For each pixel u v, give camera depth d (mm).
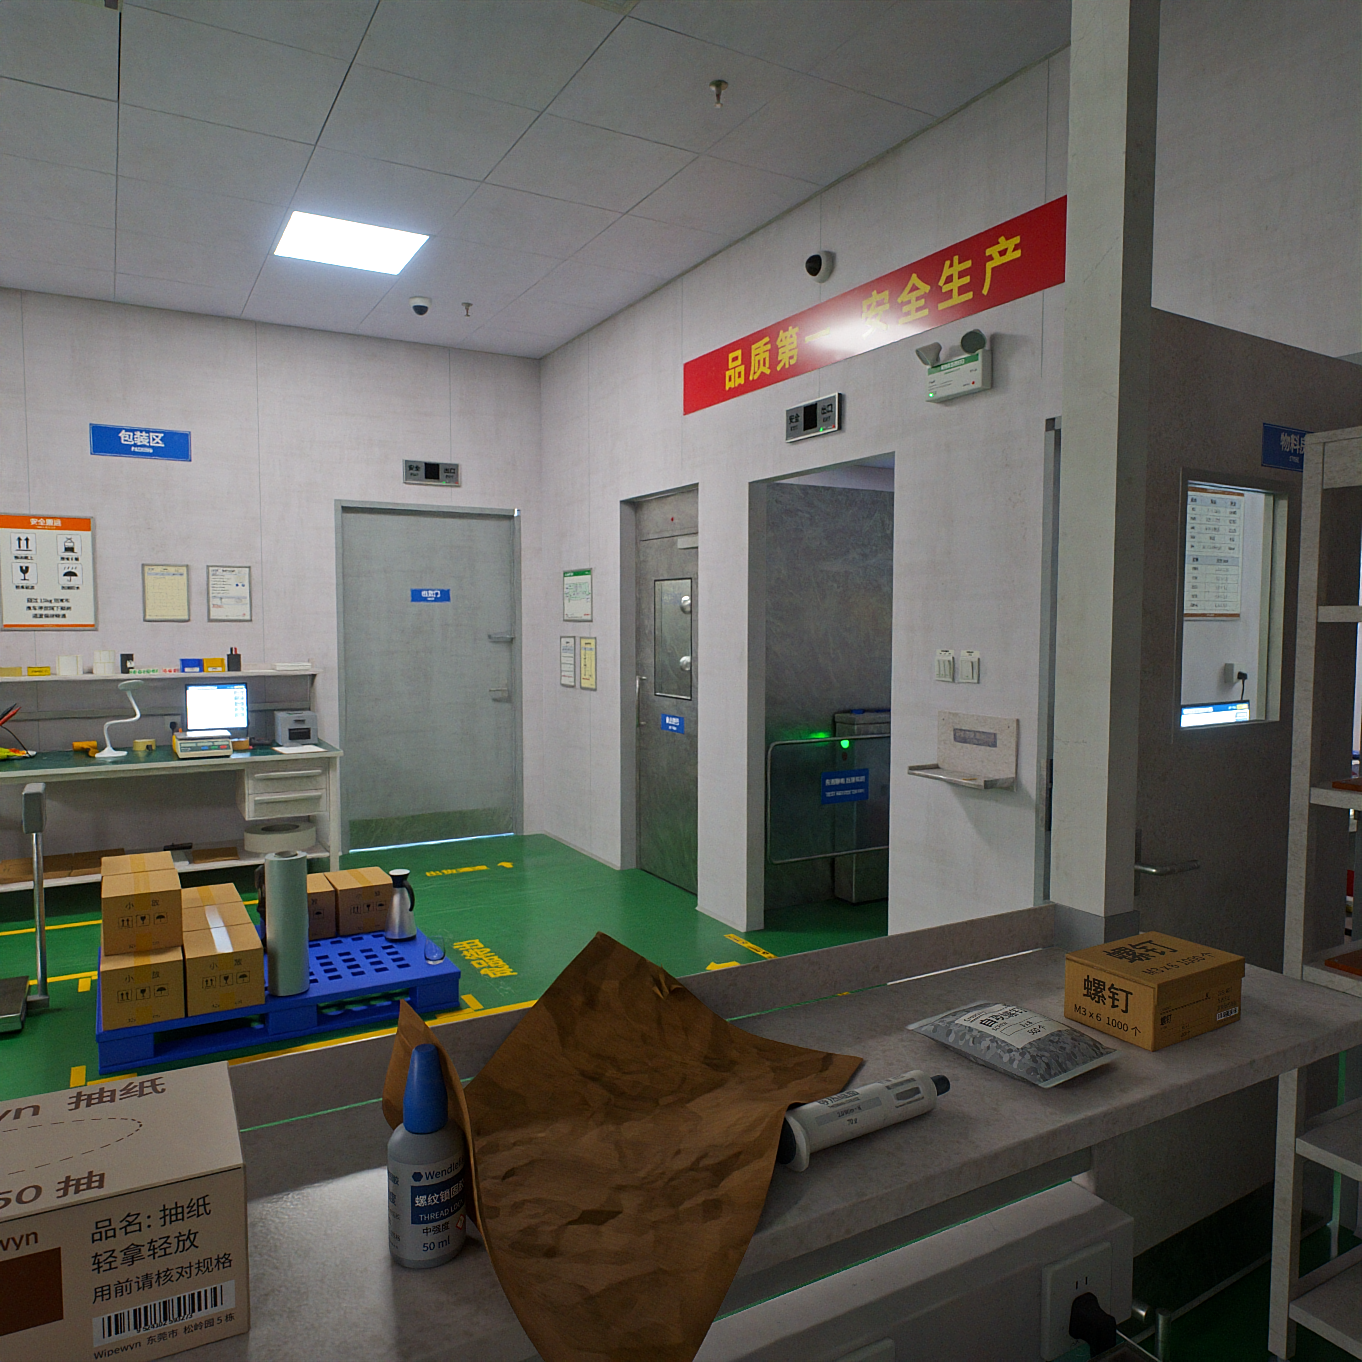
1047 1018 722
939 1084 636
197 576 5859
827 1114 580
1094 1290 926
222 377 5865
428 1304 454
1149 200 884
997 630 3383
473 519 6694
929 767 3607
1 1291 392
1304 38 2472
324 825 6286
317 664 6212
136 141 3691
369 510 6357
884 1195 545
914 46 3073
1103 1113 632
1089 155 896
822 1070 685
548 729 6884
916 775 3527
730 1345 792
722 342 4816
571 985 716
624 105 3426
